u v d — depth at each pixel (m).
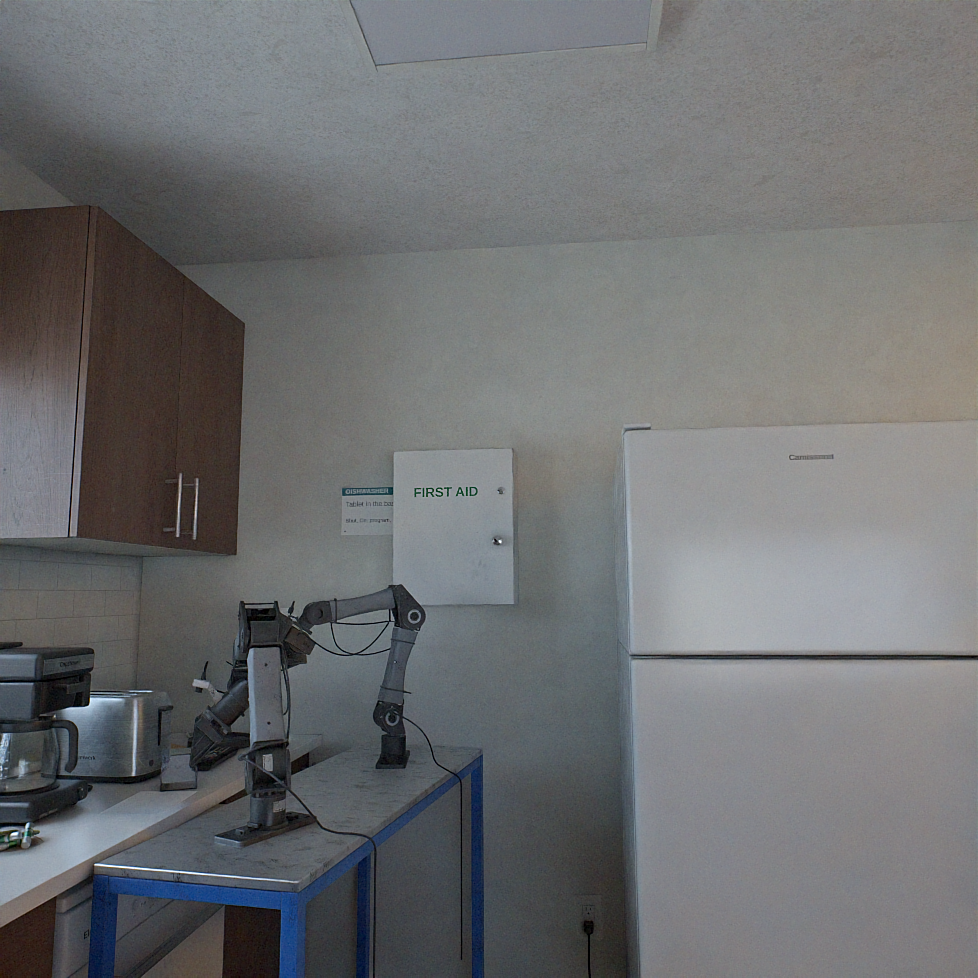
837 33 1.619
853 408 2.403
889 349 2.414
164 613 2.567
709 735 1.598
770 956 1.532
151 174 2.138
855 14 1.566
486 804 2.373
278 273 2.679
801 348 2.445
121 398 1.926
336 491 2.555
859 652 1.588
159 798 1.679
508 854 2.347
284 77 1.743
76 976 1.301
